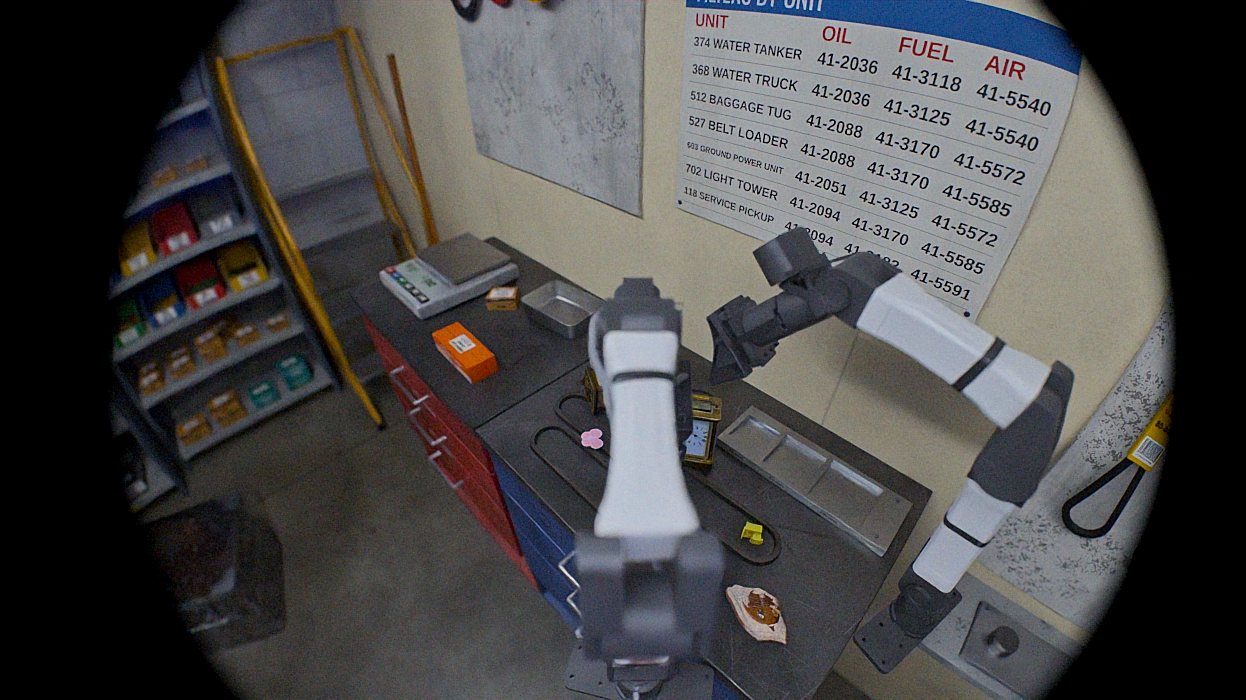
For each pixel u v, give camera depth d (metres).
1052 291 0.567
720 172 0.859
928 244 0.657
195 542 1.299
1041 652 0.708
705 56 0.765
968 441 0.754
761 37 0.683
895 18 0.545
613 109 0.959
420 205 1.862
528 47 1.048
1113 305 0.514
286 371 2.101
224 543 1.312
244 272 1.863
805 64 0.658
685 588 0.283
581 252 1.315
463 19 1.169
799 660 0.624
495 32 1.104
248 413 2.051
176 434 1.911
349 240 2.067
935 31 0.520
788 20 0.641
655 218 1.044
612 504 0.305
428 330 1.211
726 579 0.720
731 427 0.939
